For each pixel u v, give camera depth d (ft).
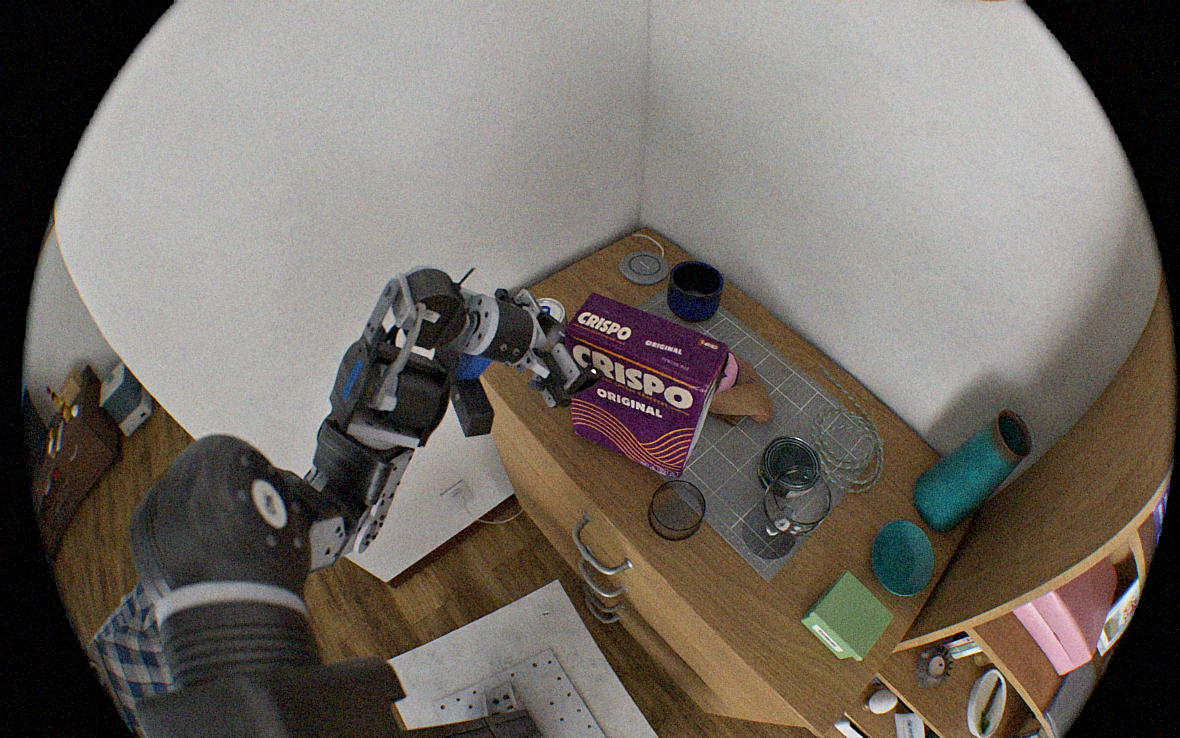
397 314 1.163
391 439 1.308
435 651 2.550
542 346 1.481
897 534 1.830
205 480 0.561
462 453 3.588
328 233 1.781
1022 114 0.913
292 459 2.405
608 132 2.456
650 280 2.749
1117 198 0.651
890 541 1.830
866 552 1.830
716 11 1.702
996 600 1.112
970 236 1.433
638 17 1.971
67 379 3.748
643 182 2.918
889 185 1.635
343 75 1.345
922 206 1.557
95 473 4.223
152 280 1.235
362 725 0.530
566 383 1.452
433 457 3.365
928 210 1.543
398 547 3.816
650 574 2.036
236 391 1.877
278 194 1.492
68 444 3.484
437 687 2.415
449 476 3.667
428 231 2.154
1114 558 1.047
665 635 2.620
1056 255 1.101
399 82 1.530
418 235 2.129
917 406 2.116
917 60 1.161
